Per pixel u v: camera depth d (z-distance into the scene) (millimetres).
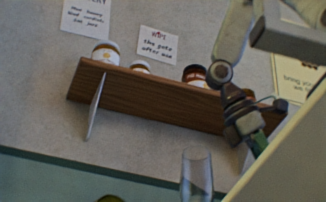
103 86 1592
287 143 564
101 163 1562
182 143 1694
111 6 1928
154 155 1636
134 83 1578
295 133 551
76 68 1557
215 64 1118
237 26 1149
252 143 1129
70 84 1611
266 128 1715
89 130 1567
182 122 1706
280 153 578
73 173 1516
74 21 1828
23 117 1565
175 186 1598
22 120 1558
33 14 1792
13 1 1796
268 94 1933
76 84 1589
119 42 1845
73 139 1577
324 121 536
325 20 928
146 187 1566
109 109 1670
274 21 740
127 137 1641
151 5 1996
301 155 579
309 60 770
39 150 1522
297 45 749
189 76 1689
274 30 731
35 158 1504
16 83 1622
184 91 1597
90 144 1586
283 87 1973
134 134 1655
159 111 1669
